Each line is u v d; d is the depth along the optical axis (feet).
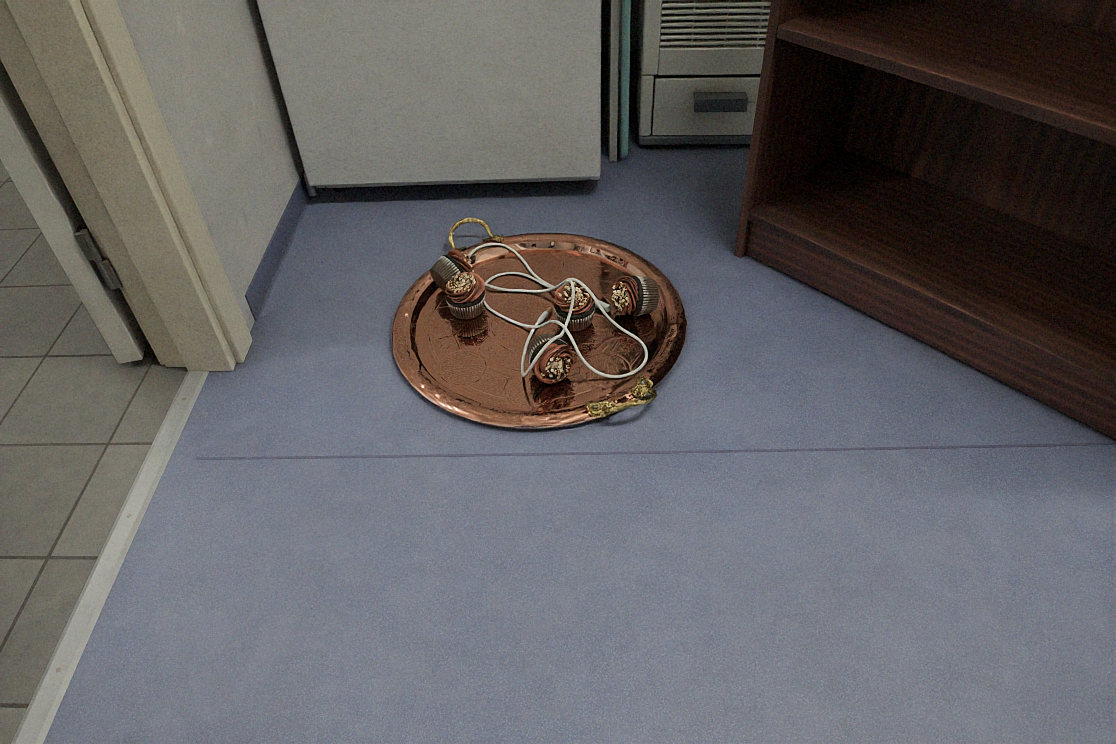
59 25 2.882
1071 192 4.070
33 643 3.077
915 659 2.899
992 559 3.186
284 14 4.389
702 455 3.642
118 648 3.052
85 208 3.503
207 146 3.911
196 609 3.166
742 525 3.358
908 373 3.968
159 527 3.464
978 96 3.223
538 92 4.705
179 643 3.061
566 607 3.116
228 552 3.358
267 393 4.045
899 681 2.843
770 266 4.645
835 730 2.729
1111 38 3.530
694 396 3.913
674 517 3.402
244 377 4.138
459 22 4.415
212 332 3.978
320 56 4.560
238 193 4.272
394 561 3.298
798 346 4.143
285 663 2.988
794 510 3.402
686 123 5.505
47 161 3.461
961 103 4.256
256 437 3.829
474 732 2.777
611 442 3.720
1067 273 3.976
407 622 3.094
